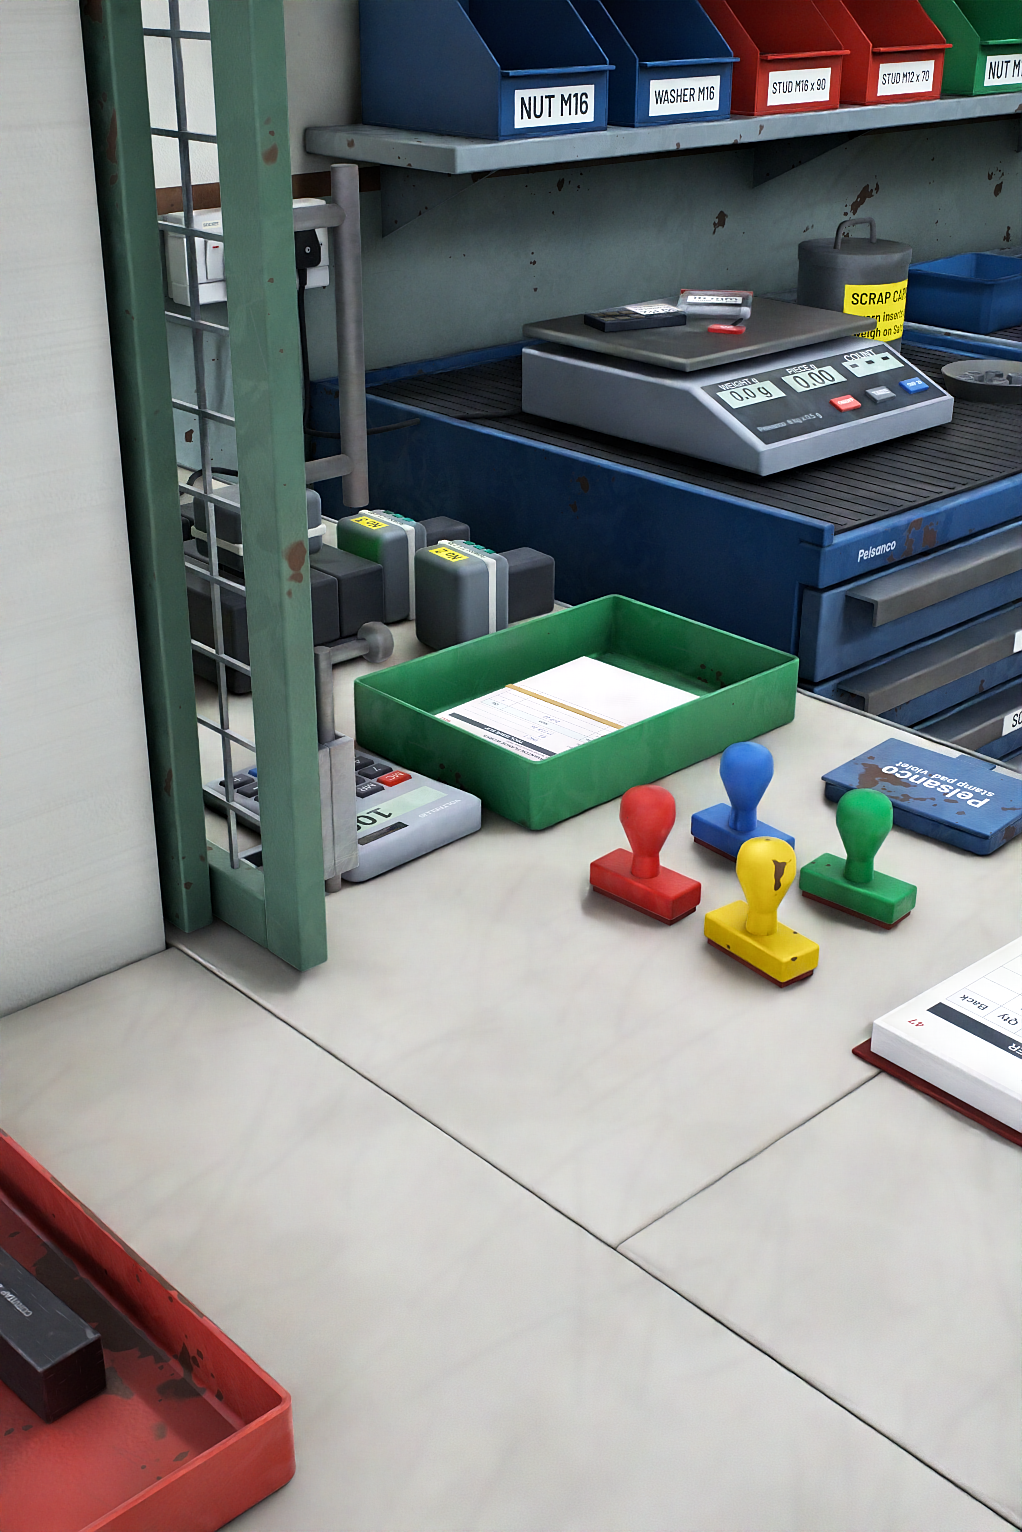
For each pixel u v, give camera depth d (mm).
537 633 1213
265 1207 720
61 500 786
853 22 2033
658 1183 734
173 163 1719
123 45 728
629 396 1672
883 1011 852
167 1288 627
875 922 926
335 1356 644
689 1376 636
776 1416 619
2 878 827
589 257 2142
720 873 977
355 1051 820
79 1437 606
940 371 2020
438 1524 577
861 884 929
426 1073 804
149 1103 783
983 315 2184
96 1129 766
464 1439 609
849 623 1510
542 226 2074
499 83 1674
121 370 791
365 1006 854
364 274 1918
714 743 1110
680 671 1229
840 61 1999
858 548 1484
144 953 900
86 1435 606
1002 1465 600
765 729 1143
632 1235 708
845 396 1680
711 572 1550
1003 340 2108
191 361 1803
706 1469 598
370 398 1836
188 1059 814
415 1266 688
